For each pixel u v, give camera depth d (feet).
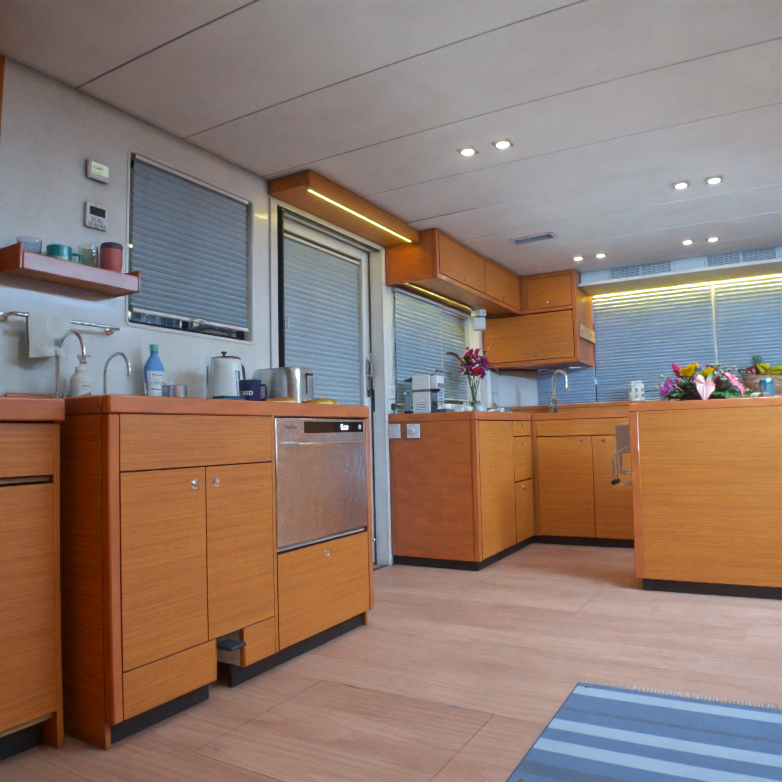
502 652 7.684
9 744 5.208
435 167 10.103
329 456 8.260
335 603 8.196
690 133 9.005
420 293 14.788
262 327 10.150
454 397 16.502
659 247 14.843
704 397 10.153
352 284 13.280
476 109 8.272
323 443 7.909
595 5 6.189
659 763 4.889
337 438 8.436
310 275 12.050
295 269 11.674
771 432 9.524
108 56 6.813
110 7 6.006
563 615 9.147
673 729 5.449
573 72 7.413
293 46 6.790
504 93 7.878
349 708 6.193
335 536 8.395
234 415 6.839
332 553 8.205
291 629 7.419
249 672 7.000
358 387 13.239
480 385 17.591
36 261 6.487
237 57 6.954
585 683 6.577
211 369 8.485
